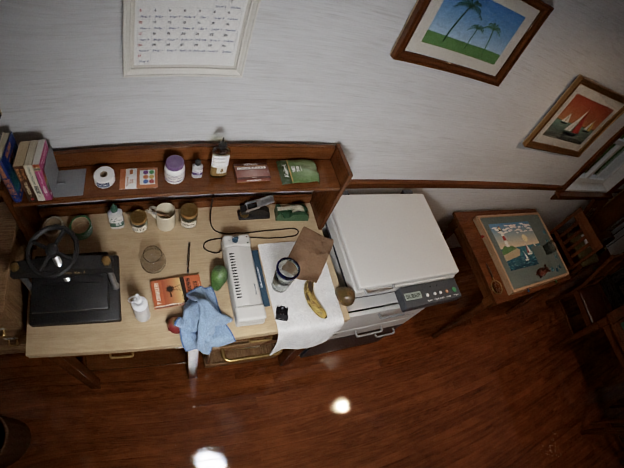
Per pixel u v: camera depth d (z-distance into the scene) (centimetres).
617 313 234.4
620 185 295.8
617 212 315.0
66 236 129.5
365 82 126.2
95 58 87.7
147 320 123.6
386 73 124.5
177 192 121.7
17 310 108.3
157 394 186.7
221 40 95.2
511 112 159.6
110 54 88.7
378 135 153.5
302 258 157.8
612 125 192.8
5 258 103.3
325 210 160.5
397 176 184.2
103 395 175.3
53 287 107.9
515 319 296.0
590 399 271.8
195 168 123.0
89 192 110.8
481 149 181.7
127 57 88.5
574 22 114.5
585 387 277.9
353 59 116.0
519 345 281.5
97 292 113.0
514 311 300.7
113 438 164.2
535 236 241.0
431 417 225.8
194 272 140.0
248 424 193.5
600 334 324.8
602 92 154.0
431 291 163.6
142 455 164.6
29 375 164.6
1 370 160.4
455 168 191.6
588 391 276.4
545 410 251.9
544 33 117.5
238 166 133.2
